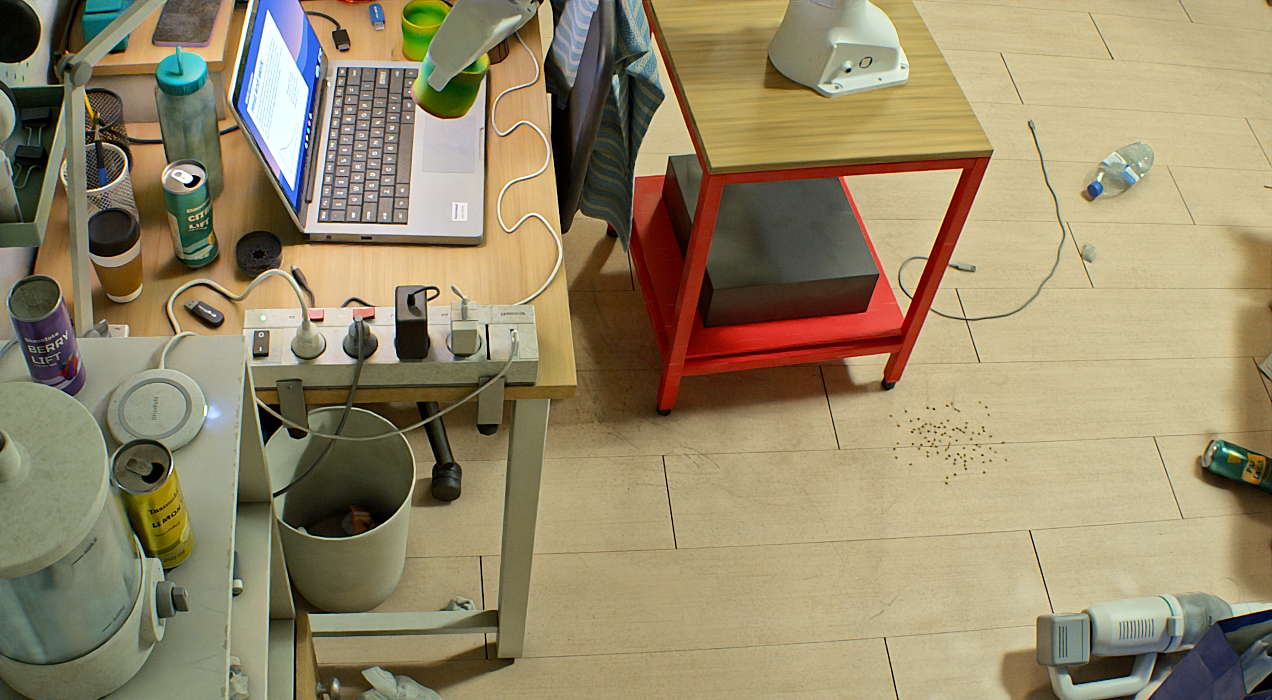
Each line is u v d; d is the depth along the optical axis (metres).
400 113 1.757
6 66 1.410
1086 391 2.577
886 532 2.338
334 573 2.008
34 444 0.953
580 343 2.519
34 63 1.528
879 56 2.093
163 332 1.528
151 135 1.717
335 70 1.797
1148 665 2.168
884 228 2.782
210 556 1.185
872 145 2.032
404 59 1.849
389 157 1.705
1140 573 2.334
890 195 2.844
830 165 2.014
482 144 1.740
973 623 2.244
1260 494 2.468
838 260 2.365
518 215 1.692
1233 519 2.426
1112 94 3.152
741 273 2.322
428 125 1.749
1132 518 2.405
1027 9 3.320
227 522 1.208
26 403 0.976
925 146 2.045
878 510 2.364
